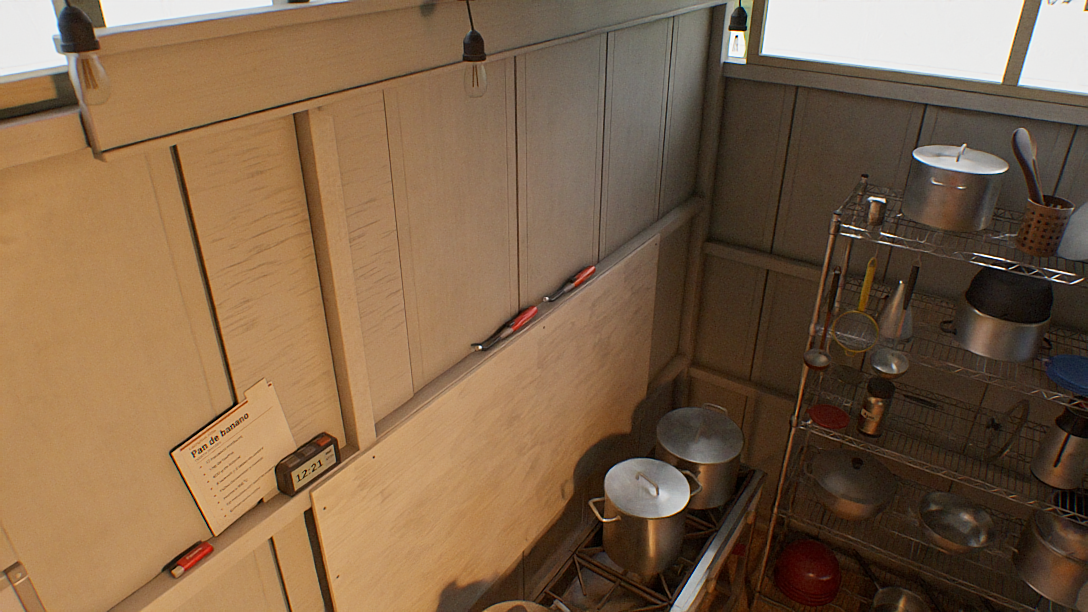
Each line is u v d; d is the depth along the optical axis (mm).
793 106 2699
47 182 961
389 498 1697
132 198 1065
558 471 2455
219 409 1299
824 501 2722
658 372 3211
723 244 3060
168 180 1104
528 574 2633
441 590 2015
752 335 3184
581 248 2291
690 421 2608
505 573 2470
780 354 3140
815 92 2630
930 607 3127
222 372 1283
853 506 2643
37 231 966
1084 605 2241
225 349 1267
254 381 1338
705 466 2423
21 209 943
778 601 3166
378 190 1472
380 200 1485
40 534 1079
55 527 1097
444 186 1655
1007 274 2196
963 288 2598
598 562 2328
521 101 1813
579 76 2007
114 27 935
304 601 1621
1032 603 2910
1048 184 2318
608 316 2452
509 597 2550
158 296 1142
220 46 1034
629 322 2619
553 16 1695
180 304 1178
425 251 1661
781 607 2978
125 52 927
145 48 947
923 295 2593
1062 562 2319
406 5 1284
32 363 1006
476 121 1687
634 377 2810
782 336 3100
